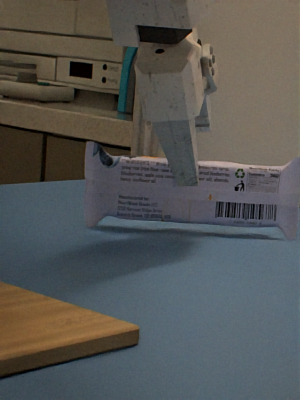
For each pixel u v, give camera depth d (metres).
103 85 1.507
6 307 0.497
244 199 0.768
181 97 0.655
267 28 0.961
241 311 0.566
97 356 0.466
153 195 0.759
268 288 0.624
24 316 0.485
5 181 1.386
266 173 0.768
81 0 1.527
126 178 0.755
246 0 0.975
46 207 0.833
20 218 0.777
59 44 1.561
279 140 0.960
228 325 0.536
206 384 0.442
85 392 0.419
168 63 0.649
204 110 0.747
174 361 0.469
